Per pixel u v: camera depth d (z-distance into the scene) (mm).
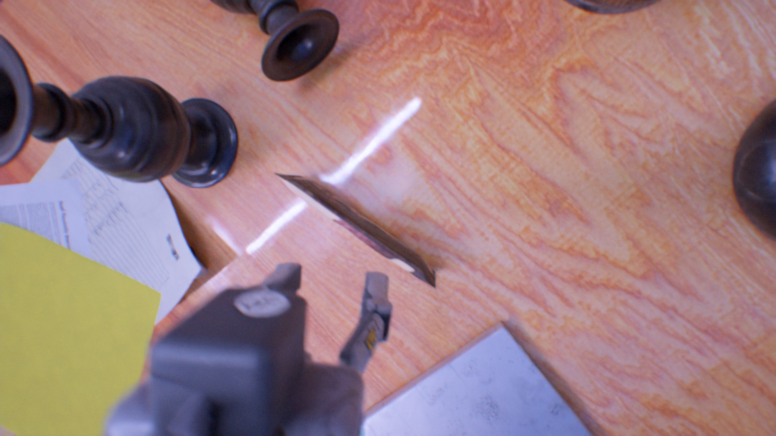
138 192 393
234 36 354
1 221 432
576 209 315
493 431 334
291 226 366
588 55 300
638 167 303
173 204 388
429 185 336
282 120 355
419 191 338
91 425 444
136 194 394
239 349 55
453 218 336
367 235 292
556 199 317
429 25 320
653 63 292
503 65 313
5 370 459
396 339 359
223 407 56
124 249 405
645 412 324
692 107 291
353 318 365
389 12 325
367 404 373
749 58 280
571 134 309
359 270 358
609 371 326
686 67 289
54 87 222
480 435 337
